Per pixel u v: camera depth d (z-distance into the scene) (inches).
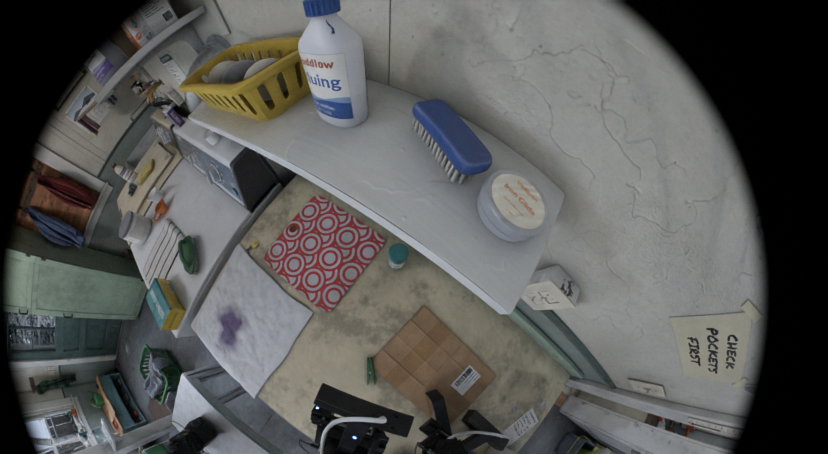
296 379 21.53
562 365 21.20
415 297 22.38
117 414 36.73
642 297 6.20
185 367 55.32
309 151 6.64
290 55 4.19
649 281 5.29
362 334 22.02
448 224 6.38
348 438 9.92
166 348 55.76
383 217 6.41
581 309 11.82
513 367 21.71
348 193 6.46
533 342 21.97
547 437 53.68
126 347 55.09
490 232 6.37
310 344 21.90
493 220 5.71
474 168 5.40
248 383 21.28
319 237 22.76
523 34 2.07
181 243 19.90
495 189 5.54
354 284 22.47
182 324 21.46
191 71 5.57
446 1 2.00
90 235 25.57
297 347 21.85
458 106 6.46
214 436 20.47
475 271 6.25
